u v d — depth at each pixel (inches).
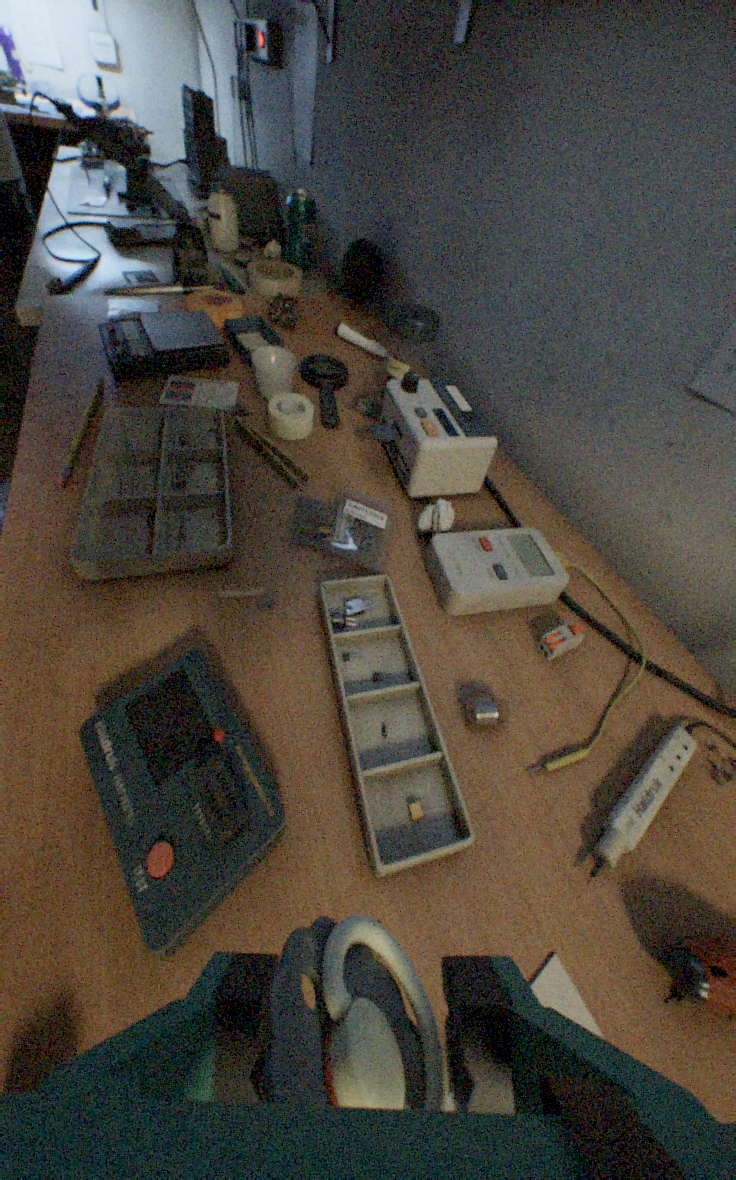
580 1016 7.26
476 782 9.55
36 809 8.03
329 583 11.76
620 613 13.42
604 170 13.47
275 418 16.56
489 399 20.13
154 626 10.84
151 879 6.91
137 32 63.62
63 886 7.38
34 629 10.31
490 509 16.05
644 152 12.35
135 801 7.57
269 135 42.94
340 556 13.36
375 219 26.83
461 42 17.67
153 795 7.67
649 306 12.95
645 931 8.22
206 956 7.09
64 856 7.65
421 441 14.05
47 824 7.91
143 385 17.98
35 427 15.17
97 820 8.06
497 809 9.25
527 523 15.84
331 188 31.89
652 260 12.65
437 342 23.10
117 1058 2.08
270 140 42.92
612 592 14.14
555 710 11.00
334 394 19.15
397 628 11.24
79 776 8.48
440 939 7.68
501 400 19.41
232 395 18.43
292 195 29.17
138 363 17.81
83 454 14.63
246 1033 2.56
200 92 39.56
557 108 14.54
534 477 18.39
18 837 7.72
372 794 8.91
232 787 7.51
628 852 9.08
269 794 7.95
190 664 9.36
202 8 60.17
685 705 11.70
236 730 8.61
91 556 11.74
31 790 8.21
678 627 13.83
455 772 9.62
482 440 14.59
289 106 36.70
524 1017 2.36
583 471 16.09
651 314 12.93
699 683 12.26
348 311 27.06
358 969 3.31
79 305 21.92
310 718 9.92
